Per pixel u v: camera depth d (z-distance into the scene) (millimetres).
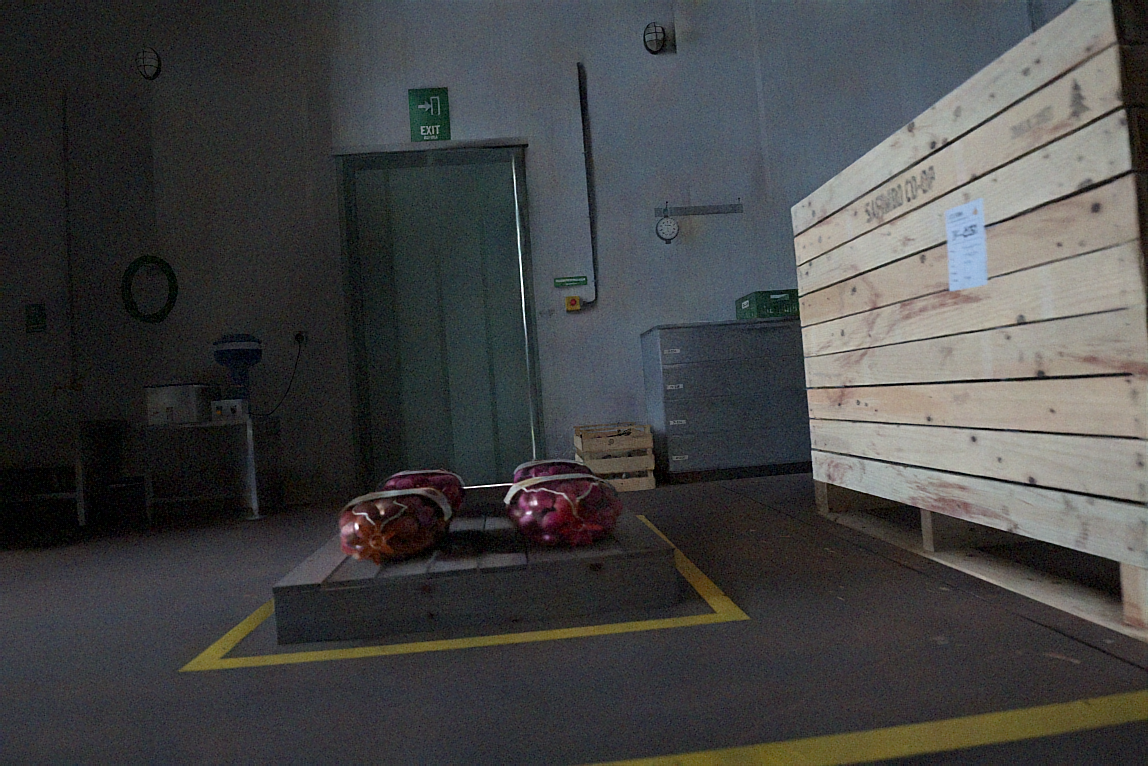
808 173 4724
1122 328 1294
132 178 4415
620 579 1770
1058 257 1442
